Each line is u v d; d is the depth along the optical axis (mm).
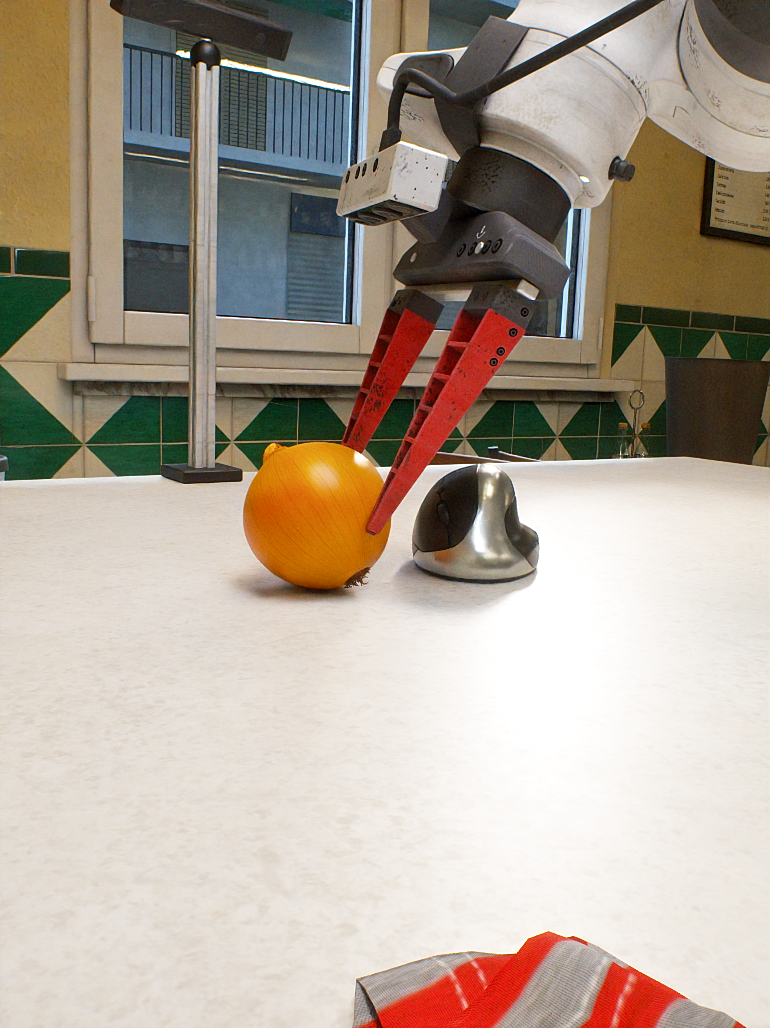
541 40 434
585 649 397
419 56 470
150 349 1811
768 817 251
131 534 610
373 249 2023
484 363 420
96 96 1658
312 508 440
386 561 558
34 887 205
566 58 430
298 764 274
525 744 295
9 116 1575
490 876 217
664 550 626
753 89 403
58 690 325
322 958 185
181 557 547
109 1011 167
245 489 837
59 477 1721
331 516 441
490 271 423
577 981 154
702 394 1951
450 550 511
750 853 231
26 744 279
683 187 2503
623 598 489
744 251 2684
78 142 1675
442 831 238
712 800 260
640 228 2439
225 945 187
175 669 352
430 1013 164
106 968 179
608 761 284
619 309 2443
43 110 1603
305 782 262
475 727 307
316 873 216
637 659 386
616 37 433
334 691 336
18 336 1641
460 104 440
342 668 361
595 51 431
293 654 376
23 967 178
